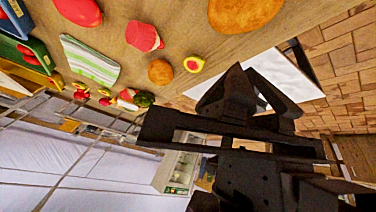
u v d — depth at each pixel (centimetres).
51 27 33.1
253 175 6.1
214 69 33.0
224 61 29.9
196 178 356.4
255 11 15.7
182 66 34.9
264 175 5.6
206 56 29.8
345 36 72.8
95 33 31.4
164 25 25.2
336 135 181.4
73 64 44.9
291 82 44.7
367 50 76.7
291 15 19.0
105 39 32.5
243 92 7.1
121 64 40.8
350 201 157.1
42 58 42.6
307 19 19.0
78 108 229.6
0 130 172.3
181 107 228.0
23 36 31.8
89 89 69.5
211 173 28.9
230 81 7.7
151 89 51.9
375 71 87.0
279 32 21.5
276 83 46.9
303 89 46.4
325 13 17.9
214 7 16.3
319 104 132.0
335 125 161.6
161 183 243.4
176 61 33.6
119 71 43.4
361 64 85.0
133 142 274.3
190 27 24.3
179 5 21.3
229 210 5.8
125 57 37.1
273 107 9.4
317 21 18.9
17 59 47.1
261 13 16.0
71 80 63.7
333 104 127.0
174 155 276.5
